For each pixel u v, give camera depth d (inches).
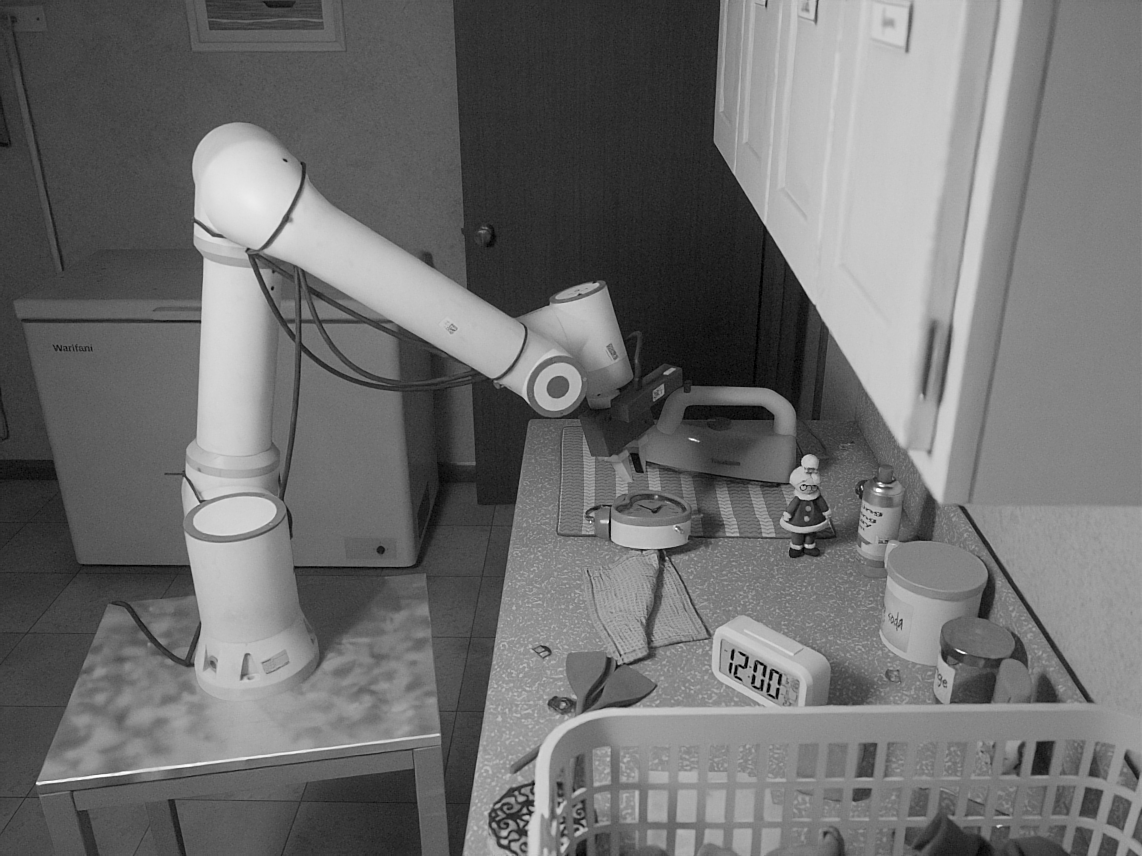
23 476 145.75
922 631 48.89
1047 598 46.15
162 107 124.96
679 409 66.71
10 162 128.13
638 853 32.47
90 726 47.55
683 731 33.65
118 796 45.34
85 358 111.57
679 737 33.73
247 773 46.03
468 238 123.02
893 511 54.73
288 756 45.96
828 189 33.08
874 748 44.44
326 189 128.55
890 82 26.40
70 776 44.65
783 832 35.20
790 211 39.58
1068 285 22.35
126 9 120.49
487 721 46.15
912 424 24.81
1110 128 20.99
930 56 22.98
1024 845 31.50
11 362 139.16
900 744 44.66
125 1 120.14
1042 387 23.33
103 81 123.88
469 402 139.92
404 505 118.21
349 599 56.82
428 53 121.67
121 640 53.53
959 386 23.39
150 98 124.56
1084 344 22.89
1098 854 38.66
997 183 21.50
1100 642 41.28
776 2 42.93
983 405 23.55
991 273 22.29
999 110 21.07
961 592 47.66
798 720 33.54
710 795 41.84
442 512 136.75
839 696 47.57
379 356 110.65
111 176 128.54
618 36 113.92
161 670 51.25
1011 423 23.71
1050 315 22.64
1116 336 22.80
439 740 47.05
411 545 120.70
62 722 47.81
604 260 124.28
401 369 112.45
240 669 48.71
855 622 52.82
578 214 121.97
